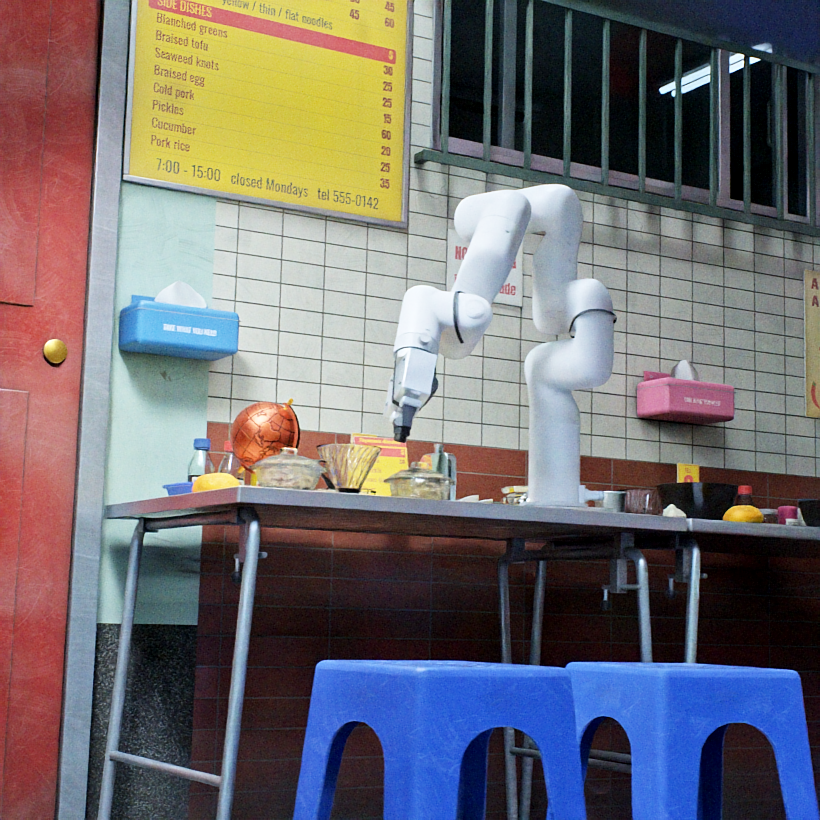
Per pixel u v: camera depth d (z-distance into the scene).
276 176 3.187
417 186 3.365
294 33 3.246
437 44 3.428
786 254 3.901
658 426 3.630
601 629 3.481
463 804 2.388
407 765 2.018
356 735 3.142
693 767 2.277
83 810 2.794
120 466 2.952
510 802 3.176
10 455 2.807
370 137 3.312
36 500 2.828
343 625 3.155
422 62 3.408
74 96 2.953
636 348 3.623
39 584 2.814
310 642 3.113
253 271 3.141
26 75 2.903
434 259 3.366
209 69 3.137
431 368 2.528
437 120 3.406
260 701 3.044
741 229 3.833
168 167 3.067
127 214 3.017
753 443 3.774
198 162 3.101
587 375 2.784
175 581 2.983
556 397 2.843
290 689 3.079
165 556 2.978
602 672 2.420
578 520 2.696
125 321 2.940
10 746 2.756
